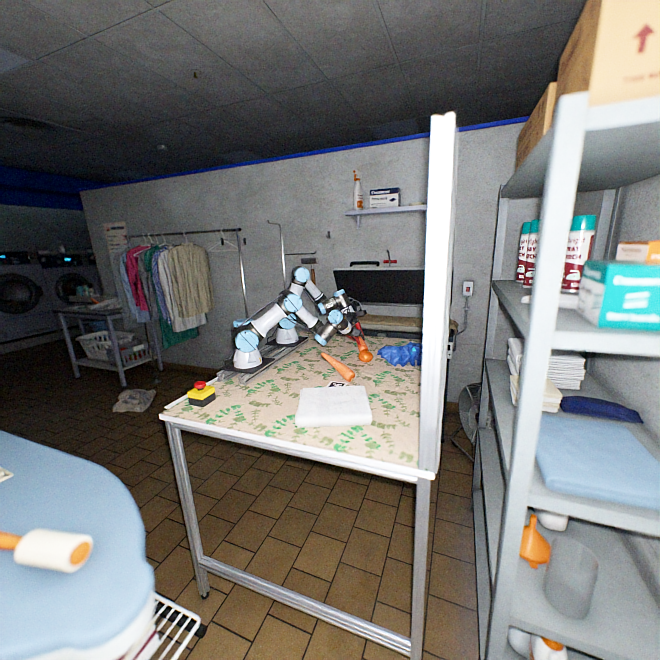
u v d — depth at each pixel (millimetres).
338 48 2278
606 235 1225
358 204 2447
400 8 1912
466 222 2309
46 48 2159
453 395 2677
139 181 3347
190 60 2356
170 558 1518
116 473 2119
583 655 1005
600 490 668
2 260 4785
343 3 1855
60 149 4223
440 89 2947
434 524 1649
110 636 464
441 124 591
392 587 1354
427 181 2336
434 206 623
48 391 3443
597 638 744
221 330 3467
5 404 3175
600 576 879
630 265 573
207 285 3155
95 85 2649
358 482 1959
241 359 1372
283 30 2062
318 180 2639
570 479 689
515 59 2500
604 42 520
